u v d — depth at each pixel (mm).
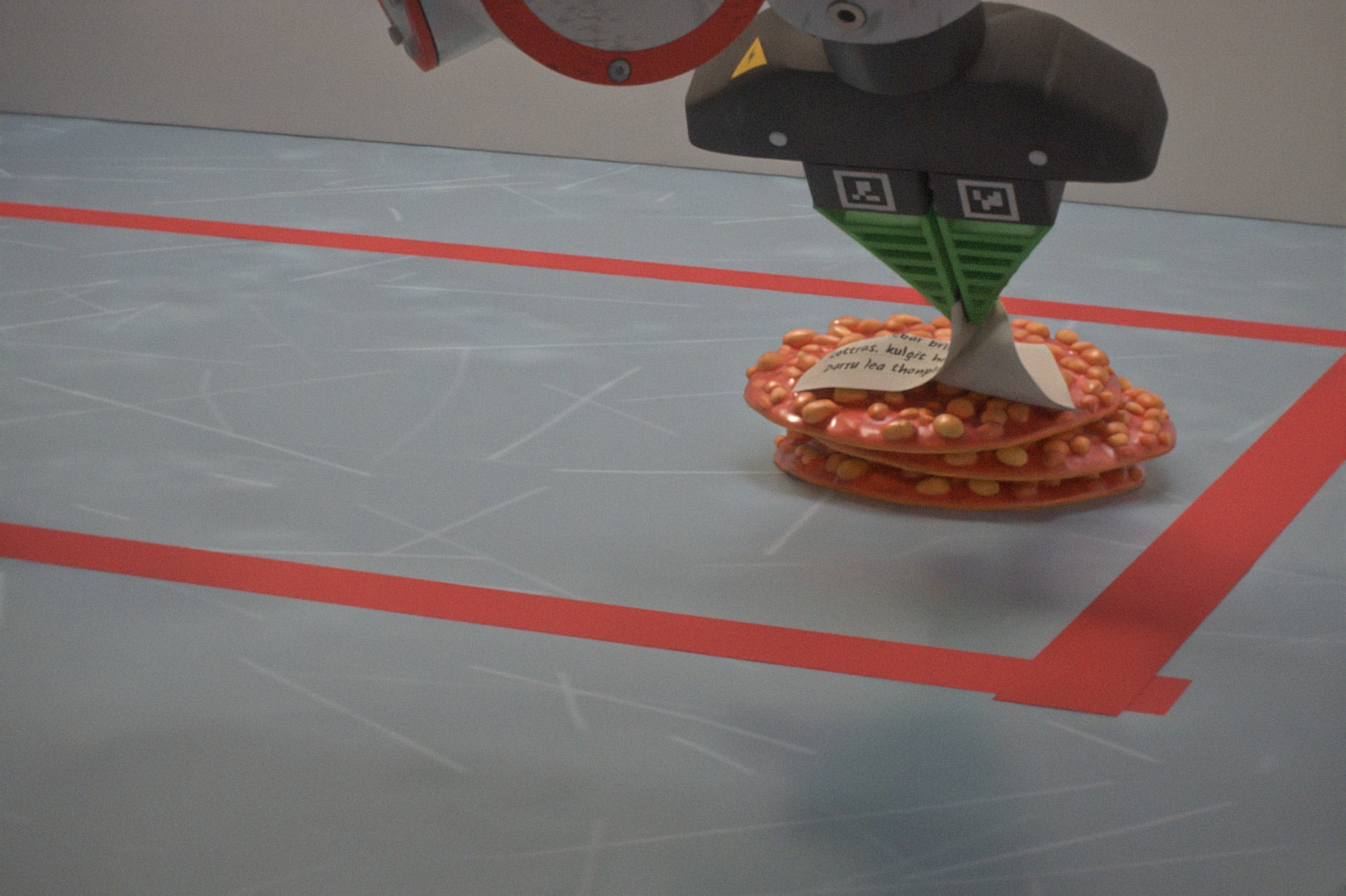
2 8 2008
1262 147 1766
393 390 1339
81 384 1335
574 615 1050
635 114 1883
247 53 1957
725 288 1554
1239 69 1762
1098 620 1058
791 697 977
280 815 871
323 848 849
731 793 897
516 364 1390
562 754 924
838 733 947
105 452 1231
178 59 1973
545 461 1236
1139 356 1437
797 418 1204
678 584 1086
